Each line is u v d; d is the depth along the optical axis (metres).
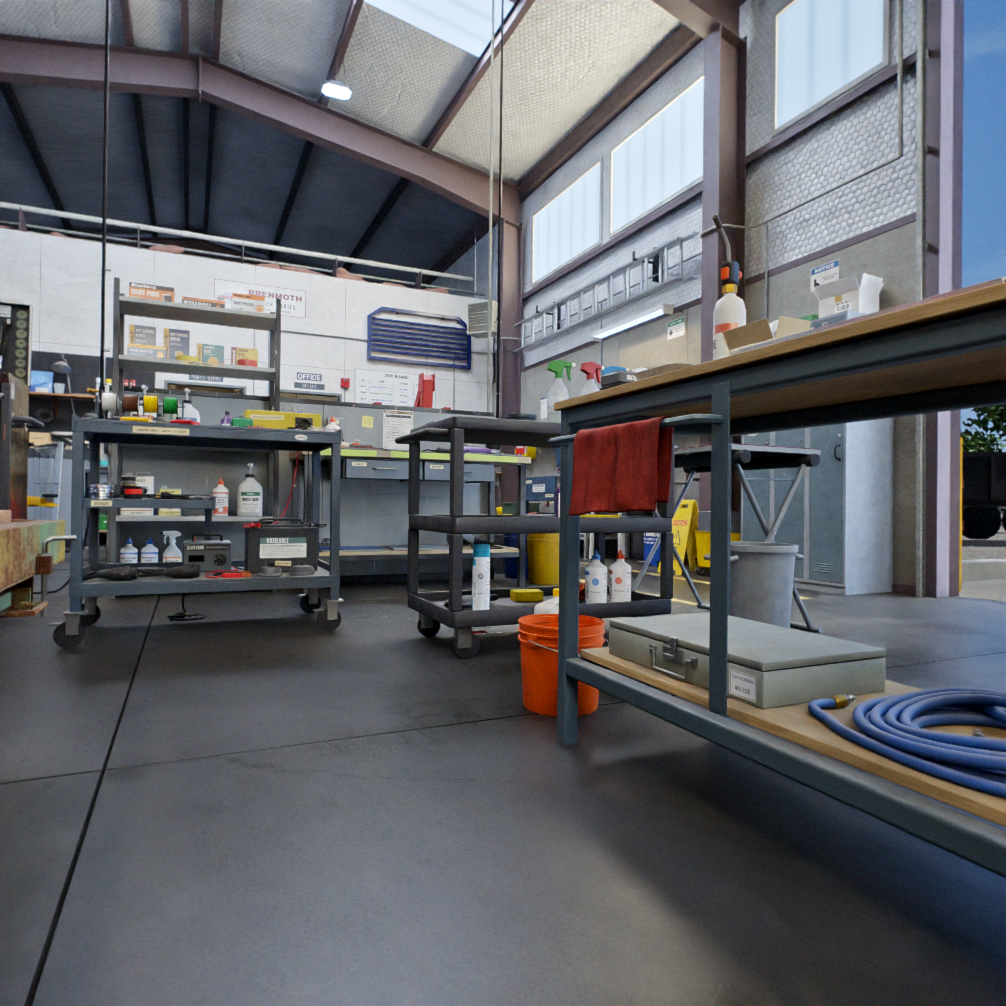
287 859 1.056
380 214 11.352
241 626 3.011
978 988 0.790
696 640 1.312
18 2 6.935
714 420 1.102
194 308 3.961
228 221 12.784
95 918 0.902
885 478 4.504
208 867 1.030
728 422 1.097
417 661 2.386
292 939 0.863
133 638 2.722
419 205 10.970
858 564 4.398
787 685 1.152
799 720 1.075
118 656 2.407
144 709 1.803
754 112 5.841
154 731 1.632
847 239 4.889
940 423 4.288
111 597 3.785
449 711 1.817
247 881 0.994
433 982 0.789
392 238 12.348
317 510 3.389
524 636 1.837
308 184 10.881
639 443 1.223
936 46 4.318
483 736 1.625
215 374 4.237
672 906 0.944
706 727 1.141
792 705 1.156
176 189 11.609
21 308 3.864
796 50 5.439
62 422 8.240
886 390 1.284
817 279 5.120
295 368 9.391
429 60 7.613
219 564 3.046
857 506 4.394
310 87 8.446
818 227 5.227
